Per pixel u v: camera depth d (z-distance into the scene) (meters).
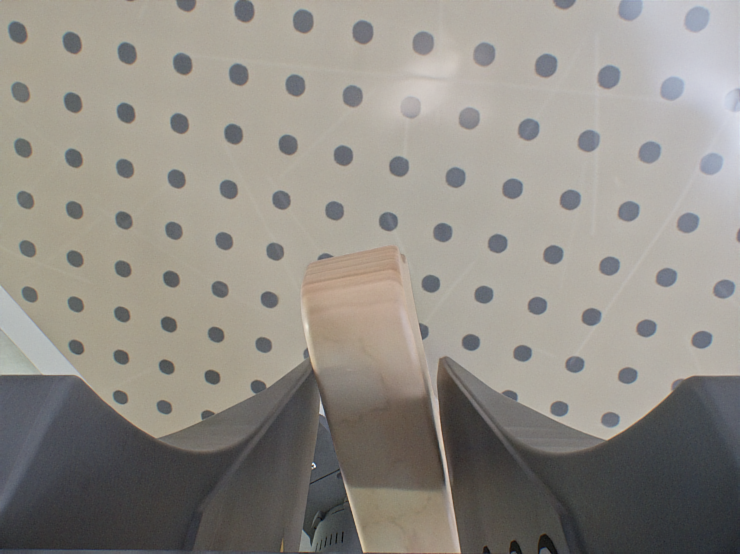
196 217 0.372
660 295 0.352
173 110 0.350
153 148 0.360
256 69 0.335
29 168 0.375
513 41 0.313
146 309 0.400
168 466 0.052
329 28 0.323
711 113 0.313
